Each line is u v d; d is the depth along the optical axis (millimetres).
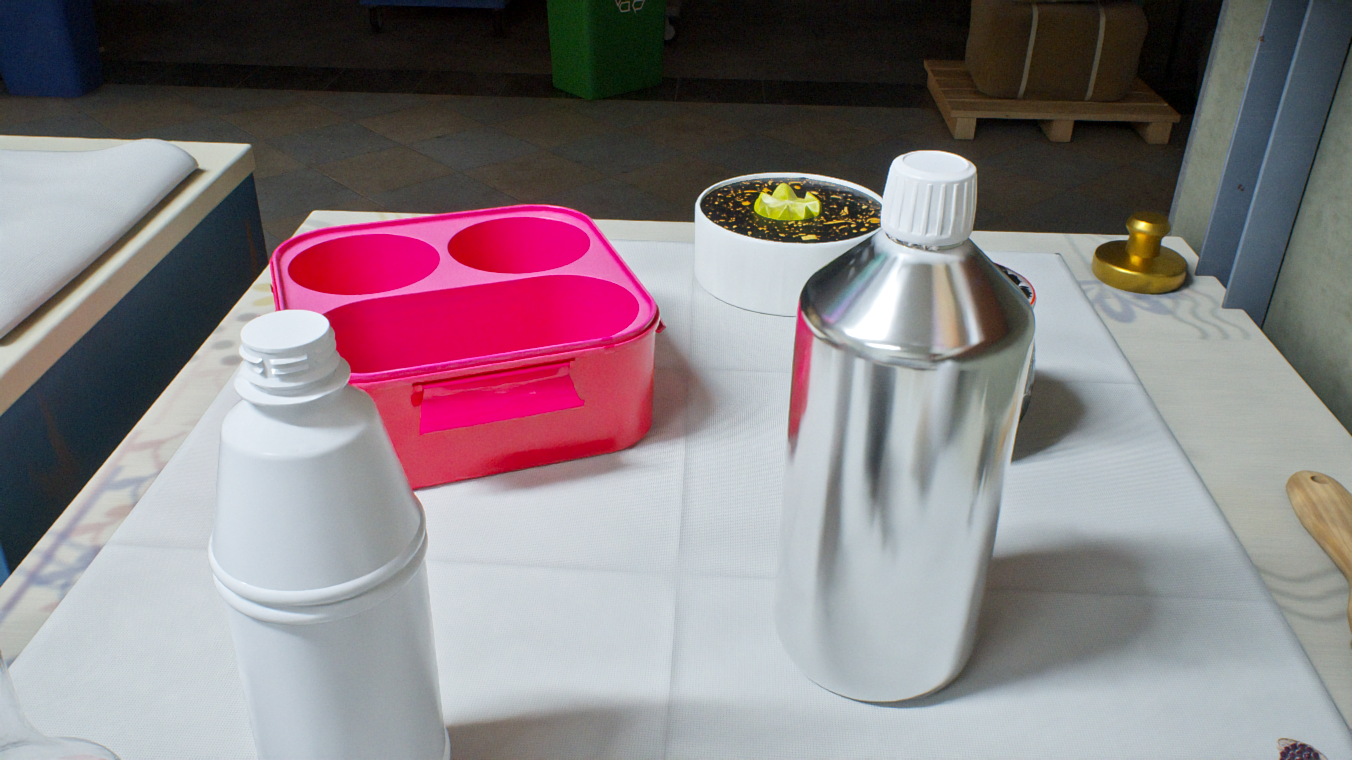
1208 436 671
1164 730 476
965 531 442
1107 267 839
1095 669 505
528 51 4541
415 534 372
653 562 563
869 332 406
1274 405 702
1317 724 481
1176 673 504
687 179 3350
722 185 862
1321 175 751
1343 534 570
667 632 521
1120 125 3836
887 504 430
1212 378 729
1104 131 3780
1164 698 491
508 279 672
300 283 700
